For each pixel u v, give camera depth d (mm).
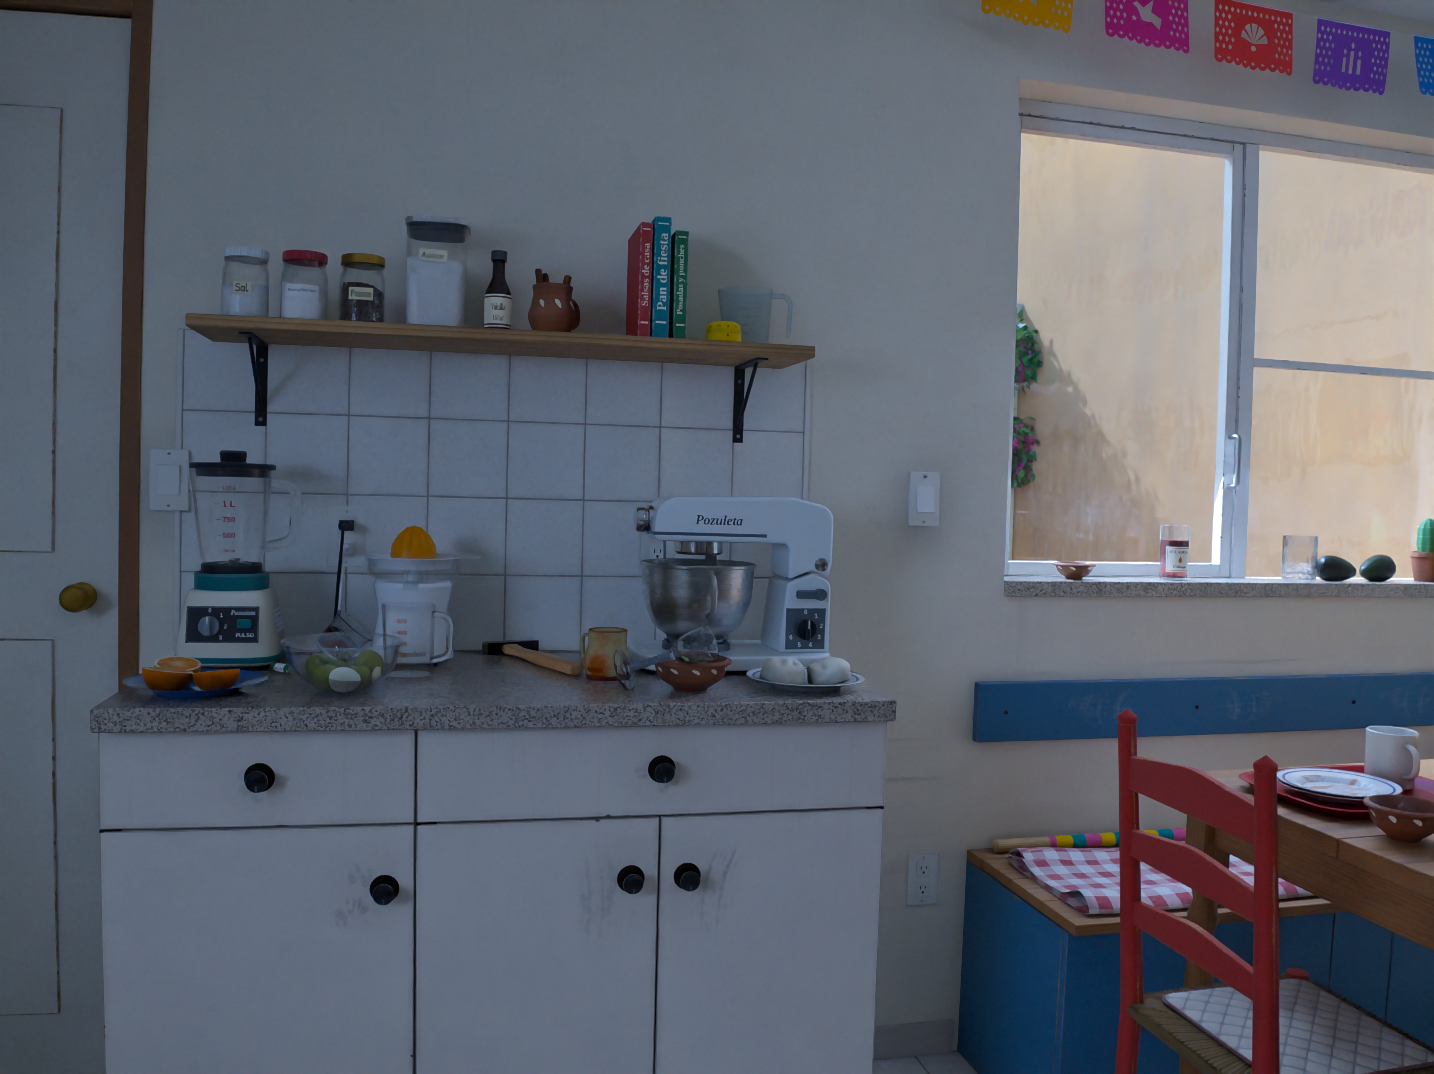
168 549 2067
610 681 1906
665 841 1768
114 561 2065
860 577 2367
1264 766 1398
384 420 2139
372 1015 1680
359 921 1670
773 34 2277
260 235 2079
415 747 1694
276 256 2087
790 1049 1830
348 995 1671
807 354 2092
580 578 2234
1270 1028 1412
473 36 2148
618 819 1751
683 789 1771
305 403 2106
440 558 1972
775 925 1815
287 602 2114
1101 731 2481
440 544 2172
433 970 1697
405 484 2153
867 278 2343
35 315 2010
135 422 2039
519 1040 1731
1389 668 2678
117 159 2036
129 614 2051
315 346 2106
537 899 1728
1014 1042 2210
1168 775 1607
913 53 2345
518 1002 1728
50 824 2051
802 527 2064
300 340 2023
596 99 2205
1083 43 2430
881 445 2365
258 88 2066
